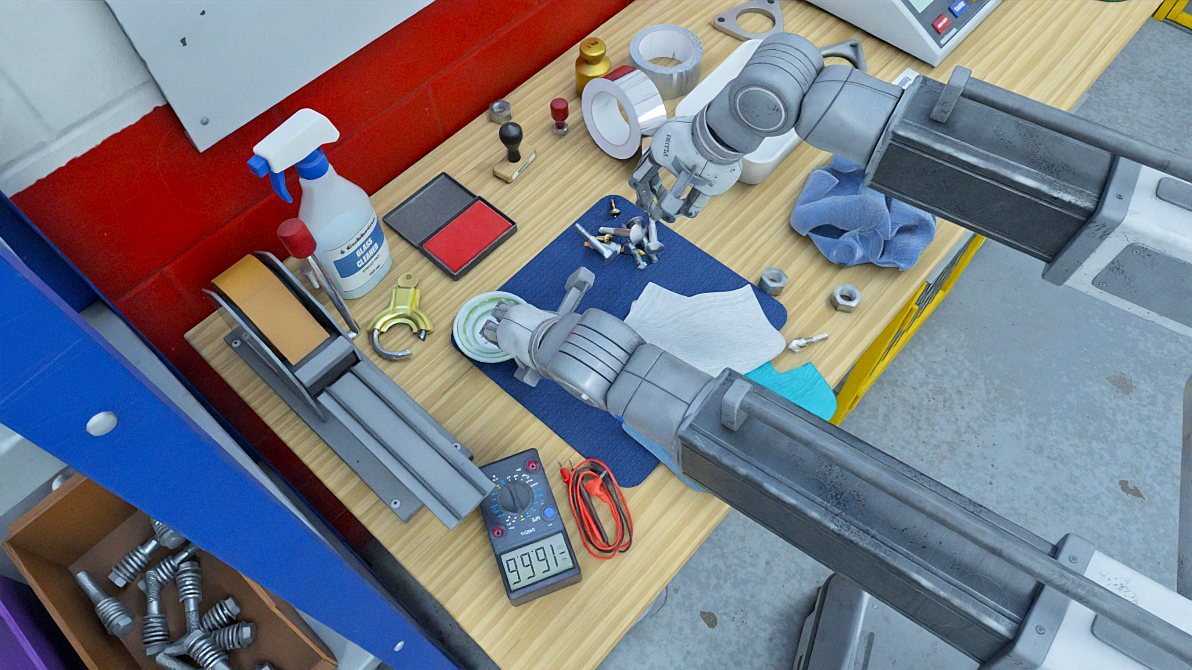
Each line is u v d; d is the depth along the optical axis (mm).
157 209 833
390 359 935
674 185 760
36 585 595
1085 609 459
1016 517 1740
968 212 622
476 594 796
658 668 1595
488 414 897
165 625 642
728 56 1190
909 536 502
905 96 611
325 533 1161
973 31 1210
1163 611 453
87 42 682
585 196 1056
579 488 842
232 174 879
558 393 904
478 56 1069
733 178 779
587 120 1080
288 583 446
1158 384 1898
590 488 835
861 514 514
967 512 471
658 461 861
